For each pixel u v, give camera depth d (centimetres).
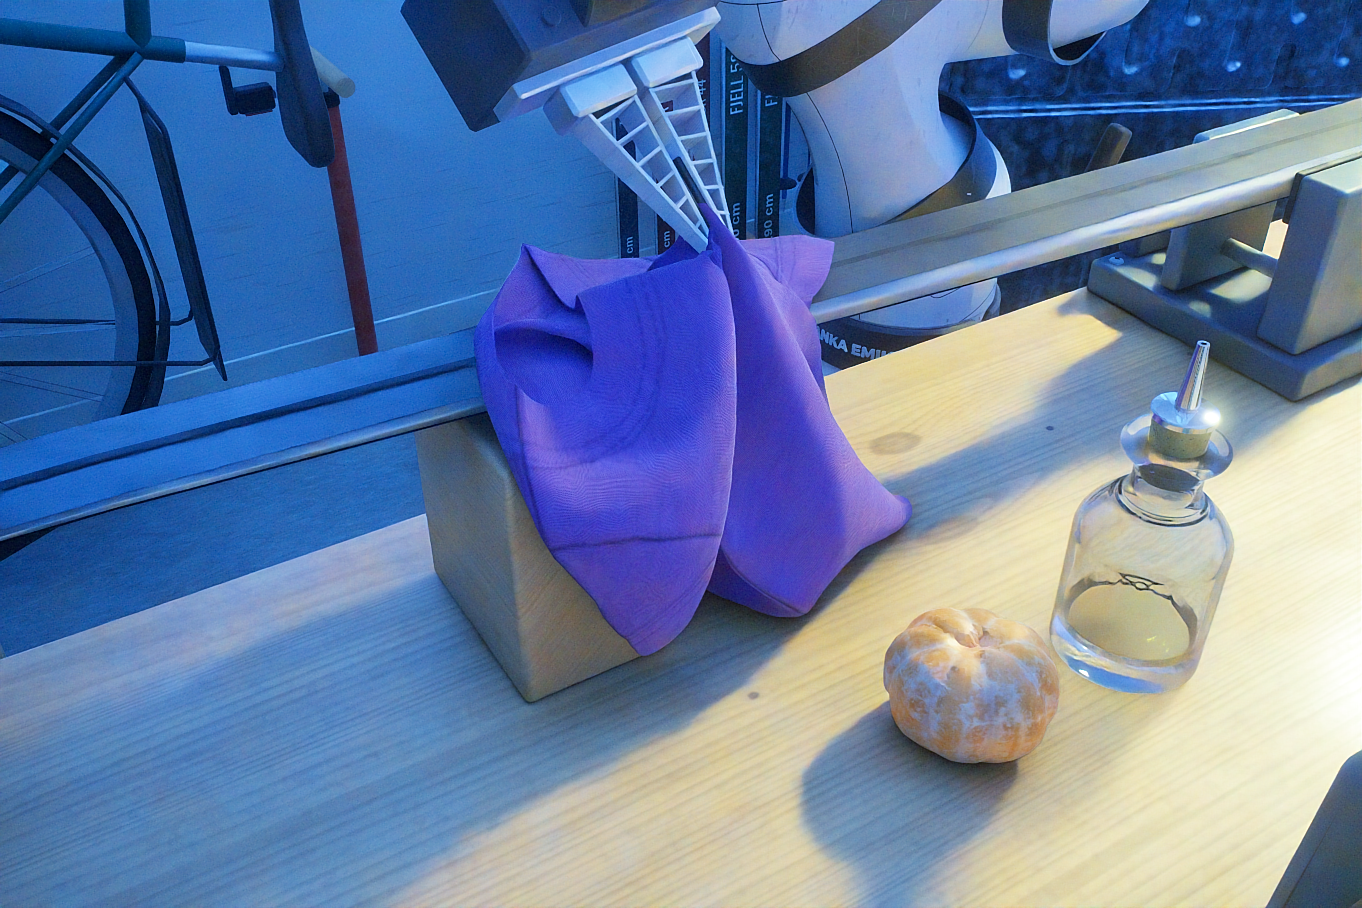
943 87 158.7
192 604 51.4
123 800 43.4
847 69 63.5
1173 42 158.1
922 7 62.2
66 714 46.6
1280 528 55.2
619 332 42.4
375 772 44.4
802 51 62.9
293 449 38.9
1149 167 59.2
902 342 73.8
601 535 40.7
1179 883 40.6
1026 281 175.8
